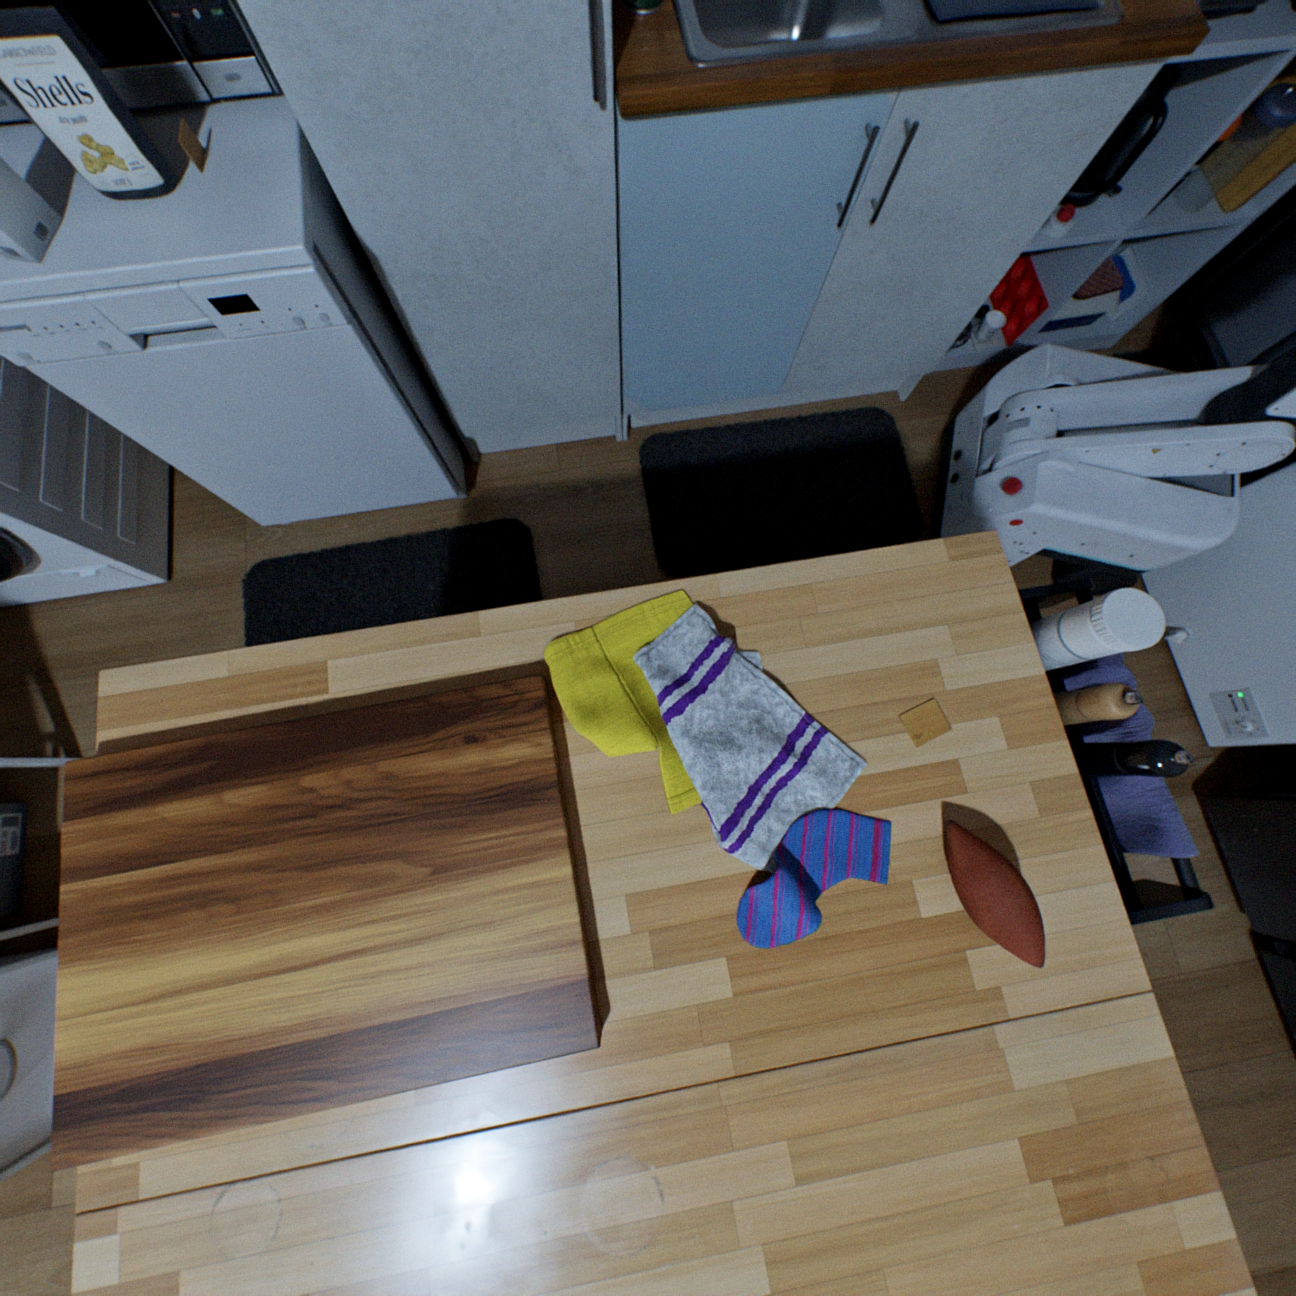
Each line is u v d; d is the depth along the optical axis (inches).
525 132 32.67
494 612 23.74
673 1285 18.57
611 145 34.13
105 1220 18.74
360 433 46.70
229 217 31.17
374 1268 18.55
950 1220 19.11
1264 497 50.01
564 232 39.01
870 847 21.73
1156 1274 18.86
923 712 22.99
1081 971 20.98
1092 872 21.78
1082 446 48.02
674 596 23.88
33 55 25.67
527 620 23.69
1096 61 33.38
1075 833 22.10
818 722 22.92
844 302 49.79
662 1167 19.34
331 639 23.35
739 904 21.22
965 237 45.20
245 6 25.79
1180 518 48.35
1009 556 56.66
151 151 29.66
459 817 20.71
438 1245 18.72
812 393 65.85
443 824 20.64
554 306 44.91
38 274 30.10
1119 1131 19.80
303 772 20.98
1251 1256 48.97
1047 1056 20.31
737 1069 20.06
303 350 37.61
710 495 64.30
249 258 30.96
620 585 61.88
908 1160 19.50
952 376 68.70
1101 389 48.74
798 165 37.24
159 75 30.93
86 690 58.27
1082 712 22.51
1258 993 53.72
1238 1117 51.35
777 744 21.98
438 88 29.96
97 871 20.08
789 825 21.76
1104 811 24.93
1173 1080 20.20
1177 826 23.09
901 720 22.92
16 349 33.74
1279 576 49.86
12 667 58.67
